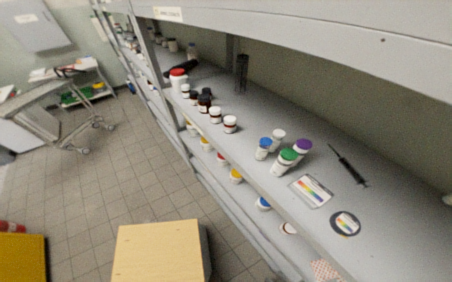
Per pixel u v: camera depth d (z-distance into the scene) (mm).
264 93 673
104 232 1286
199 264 725
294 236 589
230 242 1254
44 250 1134
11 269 829
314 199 322
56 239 1223
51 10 1721
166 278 680
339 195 357
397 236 288
